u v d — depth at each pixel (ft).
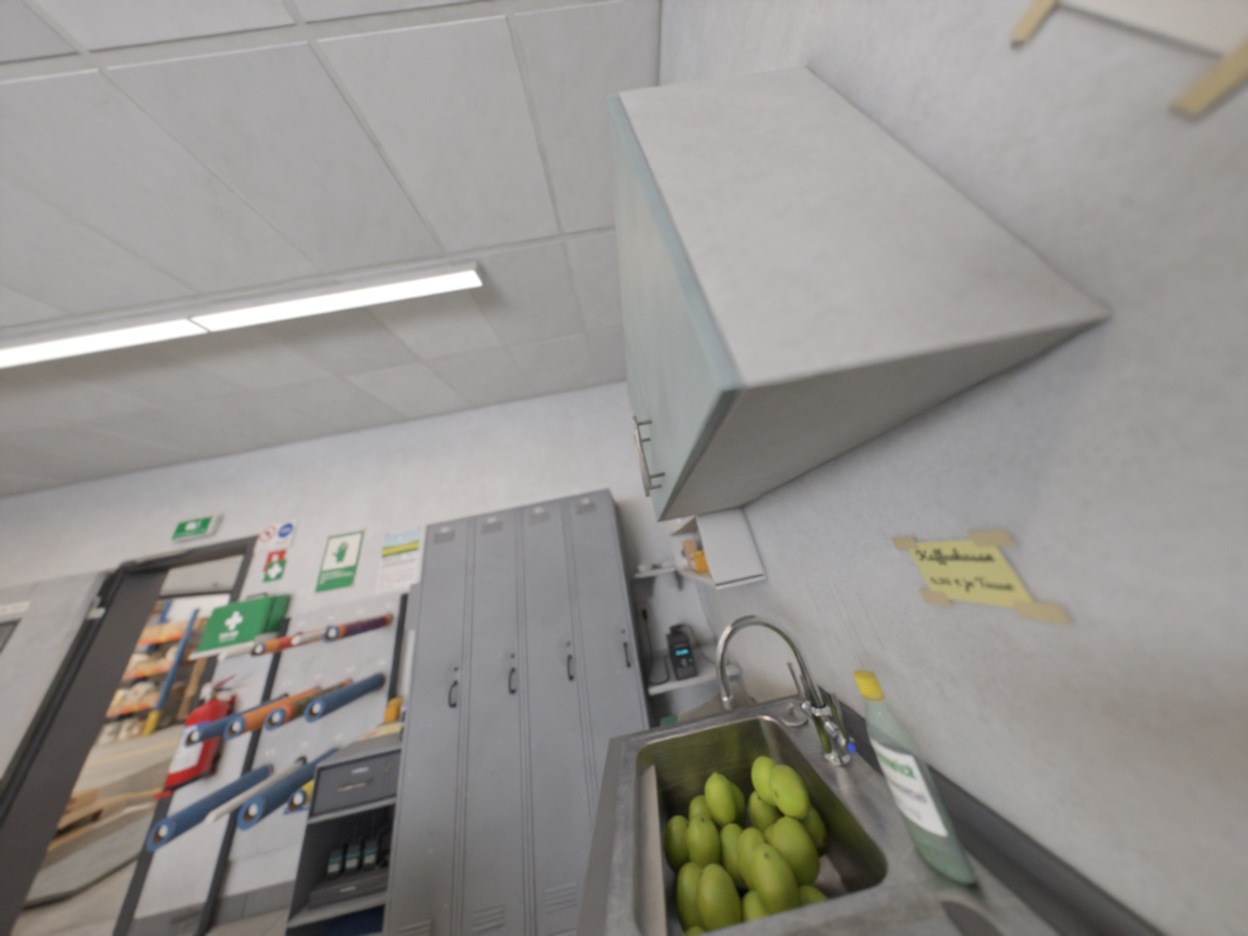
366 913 3.719
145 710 19.668
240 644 5.645
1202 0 0.523
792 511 2.190
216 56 2.579
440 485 7.360
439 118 3.165
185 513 7.346
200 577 14.431
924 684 1.358
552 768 3.875
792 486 2.127
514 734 4.036
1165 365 0.628
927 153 0.969
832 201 0.906
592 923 1.165
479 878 3.500
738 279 0.778
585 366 7.515
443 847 3.619
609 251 4.877
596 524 5.174
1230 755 0.639
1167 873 0.756
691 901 1.414
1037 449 0.845
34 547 7.149
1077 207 0.700
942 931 0.953
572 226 4.413
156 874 4.763
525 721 4.089
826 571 1.922
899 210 0.872
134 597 6.820
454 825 3.694
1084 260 0.705
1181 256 0.590
